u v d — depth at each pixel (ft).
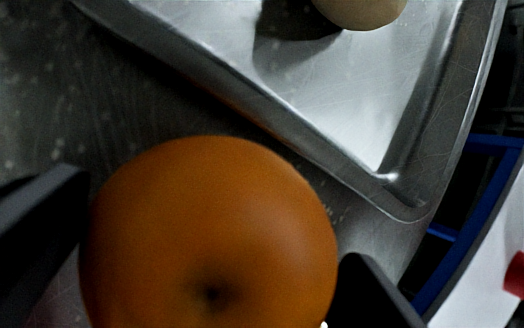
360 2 0.301
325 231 0.196
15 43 0.242
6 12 0.230
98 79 0.288
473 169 5.686
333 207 0.445
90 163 0.298
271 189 0.177
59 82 0.270
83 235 0.180
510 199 1.194
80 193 0.187
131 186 0.173
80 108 0.285
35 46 0.252
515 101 4.956
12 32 0.238
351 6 0.309
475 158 5.660
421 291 1.171
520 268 1.318
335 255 0.206
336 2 0.314
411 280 5.290
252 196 0.168
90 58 0.280
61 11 0.256
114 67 0.293
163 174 0.172
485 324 1.418
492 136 1.523
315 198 0.210
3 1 0.226
